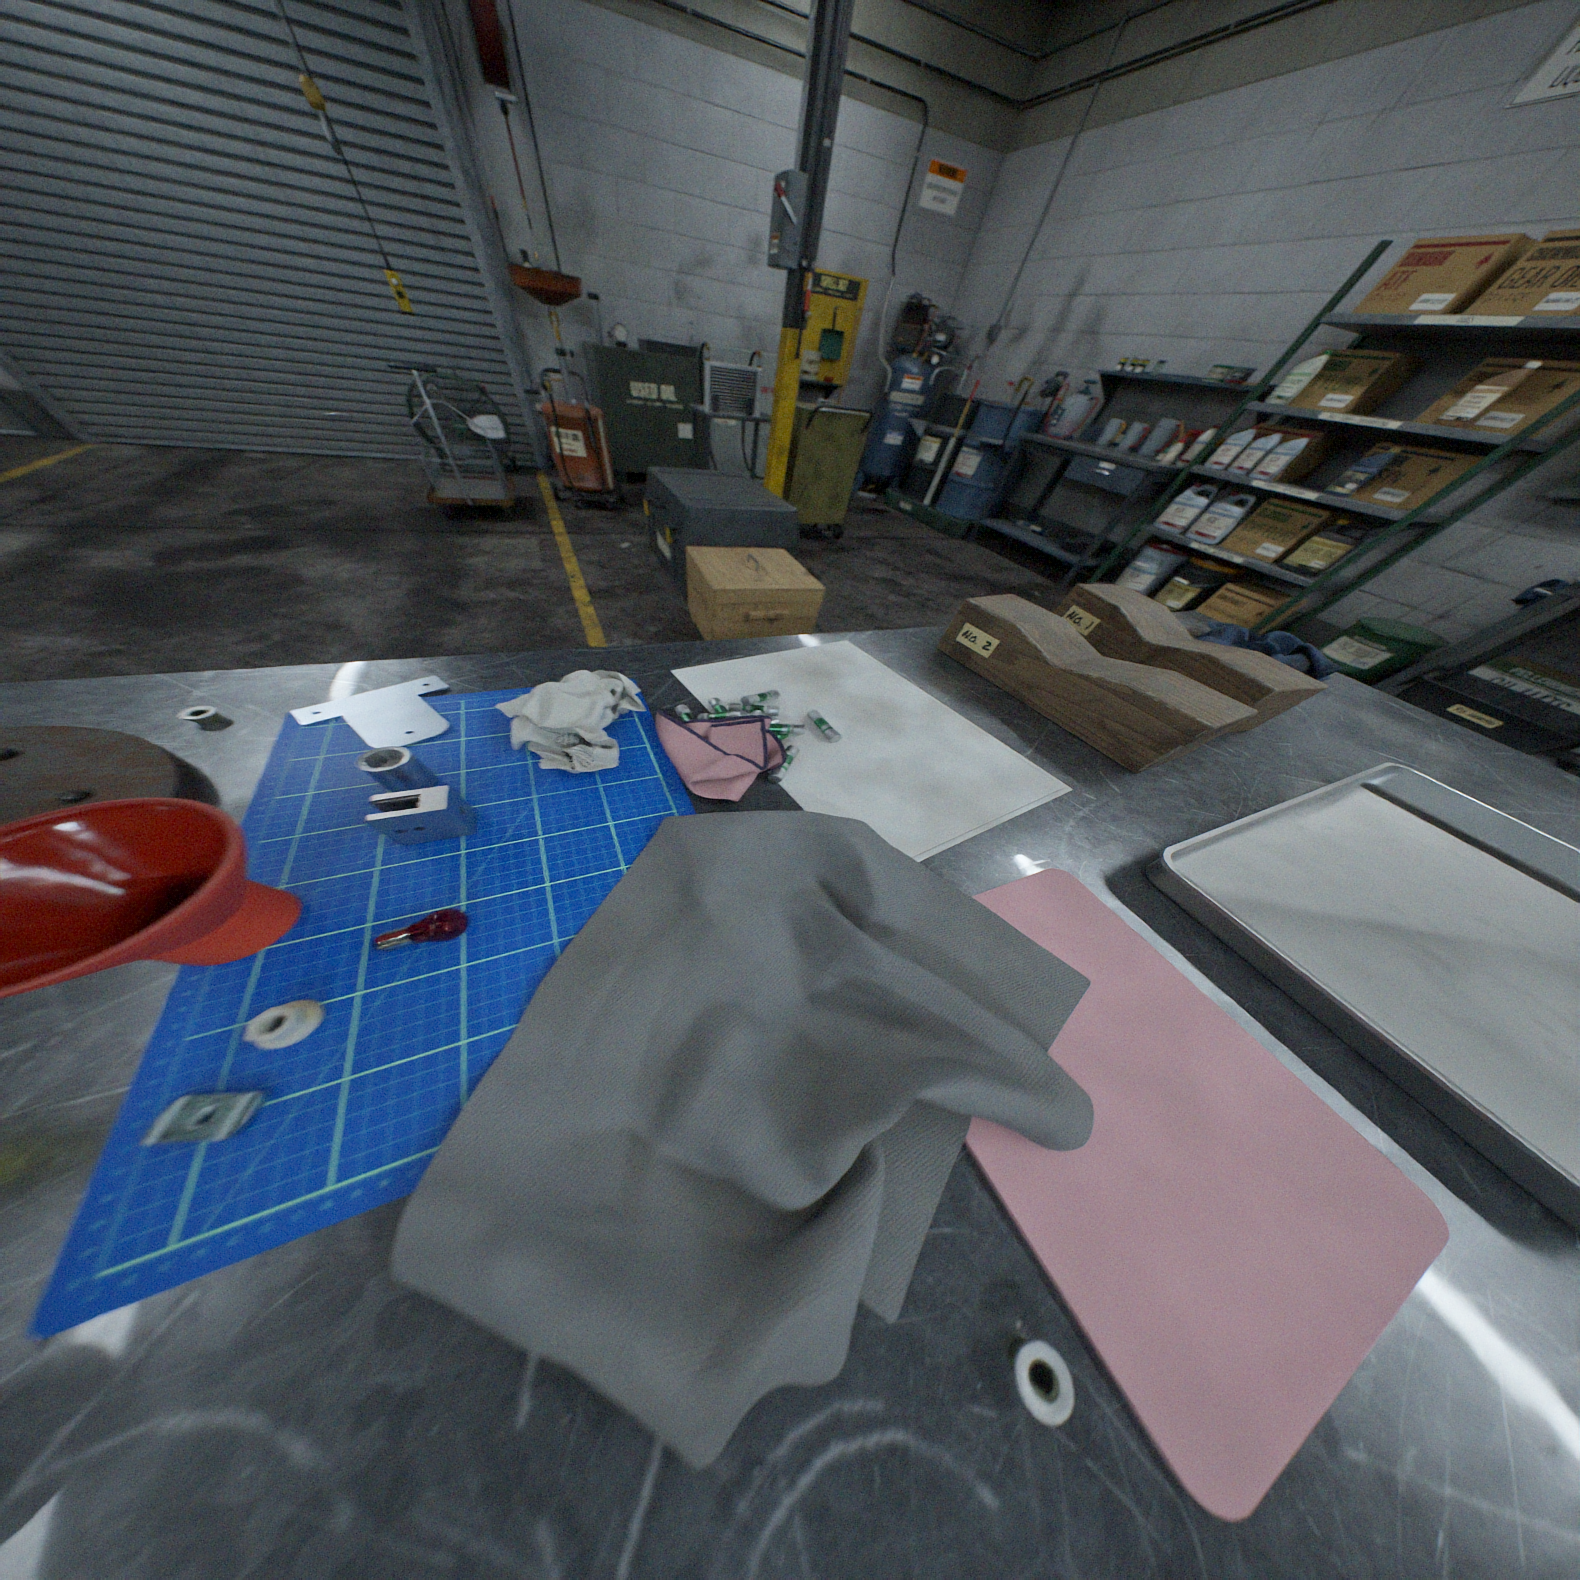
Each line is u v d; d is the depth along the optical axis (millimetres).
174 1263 166
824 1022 247
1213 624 741
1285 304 2340
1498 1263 210
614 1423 153
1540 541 1905
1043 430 3406
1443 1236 212
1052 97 2973
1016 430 3338
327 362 3203
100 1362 151
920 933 294
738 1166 191
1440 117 1852
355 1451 144
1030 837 375
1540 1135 252
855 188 3247
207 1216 175
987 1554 144
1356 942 334
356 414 3474
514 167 2770
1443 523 2078
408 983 241
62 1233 169
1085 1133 213
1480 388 1730
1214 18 2295
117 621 1710
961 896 319
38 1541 129
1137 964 297
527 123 2656
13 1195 175
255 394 3238
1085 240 3023
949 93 3006
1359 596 2383
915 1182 206
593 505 3459
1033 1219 200
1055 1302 185
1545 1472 168
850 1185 191
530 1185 182
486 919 271
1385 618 2212
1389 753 545
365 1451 145
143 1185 179
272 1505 137
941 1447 157
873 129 3043
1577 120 1632
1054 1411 160
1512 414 1742
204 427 3301
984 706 518
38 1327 153
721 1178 196
